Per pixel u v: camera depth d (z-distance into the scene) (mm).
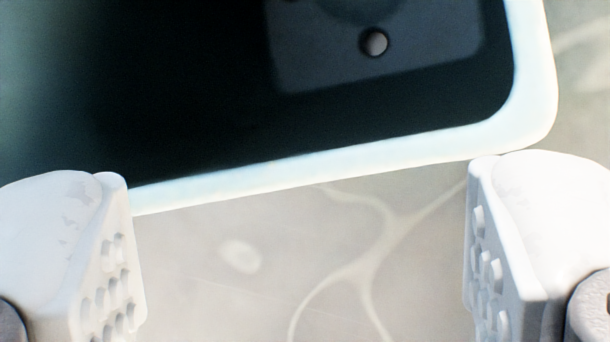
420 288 215
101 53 179
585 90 201
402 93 200
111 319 91
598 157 201
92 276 84
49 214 88
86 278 83
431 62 208
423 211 214
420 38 208
